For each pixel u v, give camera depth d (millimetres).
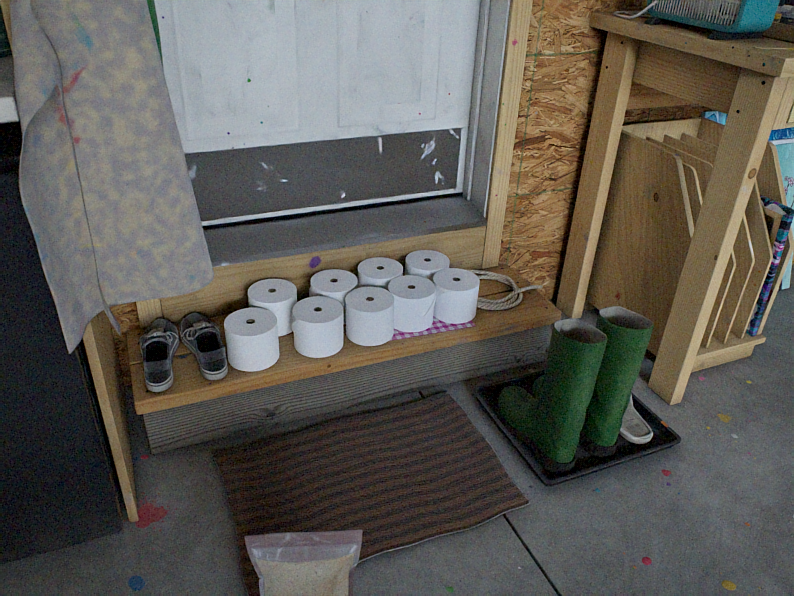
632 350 1385
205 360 1455
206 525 1356
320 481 1462
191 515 1377
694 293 1590
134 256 1102
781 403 1755
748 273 1751
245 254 1651
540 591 1249
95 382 1164
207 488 1442
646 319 1412
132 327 1650
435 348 1671
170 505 1398
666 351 1712
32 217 900
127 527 1345
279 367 1532
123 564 1269
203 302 1674
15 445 1097
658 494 1467
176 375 1494
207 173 1646
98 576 1244
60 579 1235
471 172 1908
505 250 1998
